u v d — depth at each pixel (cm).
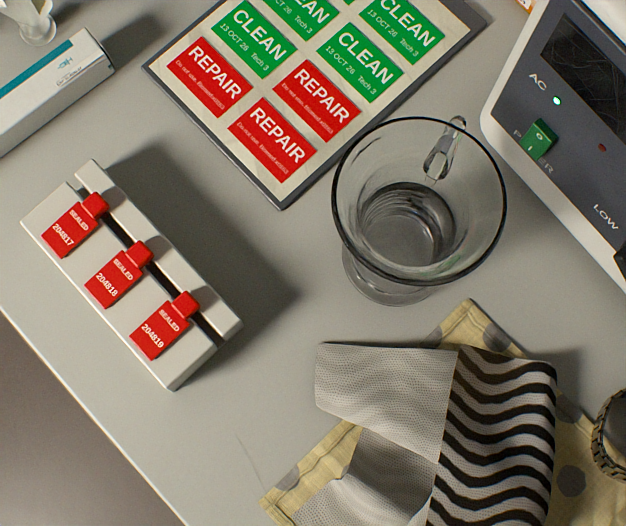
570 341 55.2
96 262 53.5
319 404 53.5
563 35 40.1
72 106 59.0
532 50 43.4
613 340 55.2
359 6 60.5
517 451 52.1
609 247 51.2
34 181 57.6
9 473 139.8
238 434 53.6
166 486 52.8
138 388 54.3
